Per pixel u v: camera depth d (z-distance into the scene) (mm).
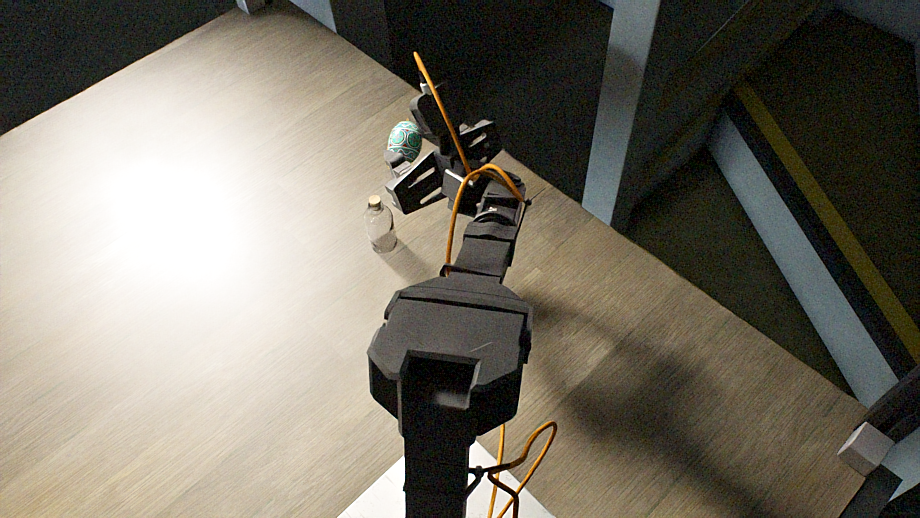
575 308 947
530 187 1068
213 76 1234
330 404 881
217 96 1205
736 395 870
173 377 910
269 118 1171
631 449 837
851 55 1828
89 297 983
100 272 1006
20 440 868
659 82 1384
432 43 2588
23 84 2535
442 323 468
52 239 1043
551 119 2349
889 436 797
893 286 1436
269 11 1332
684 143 1764
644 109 1413
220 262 1009
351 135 1142
